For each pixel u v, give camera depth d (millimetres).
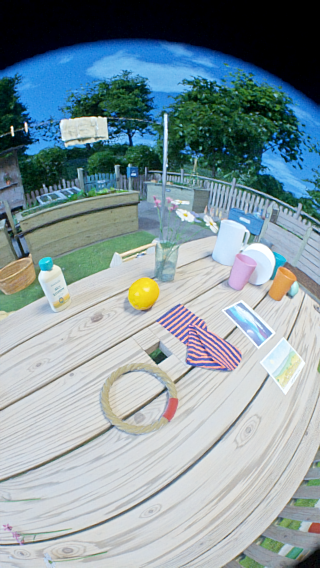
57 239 2028
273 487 288
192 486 192
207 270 569
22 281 1650
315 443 335
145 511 167
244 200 2860
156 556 98
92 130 856
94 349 370
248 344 366
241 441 231
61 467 214
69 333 399
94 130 860
